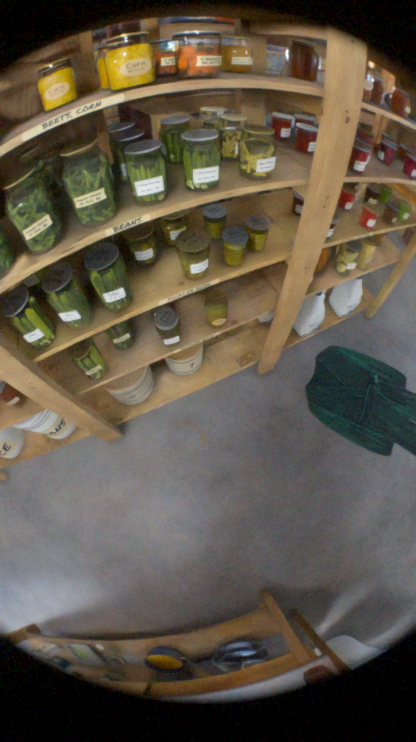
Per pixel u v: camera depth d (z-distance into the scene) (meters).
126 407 1.344
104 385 1.118
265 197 0.920
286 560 1.077
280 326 1.092
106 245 0.588
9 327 0.705
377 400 1.425
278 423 1.416
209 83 0.272
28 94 0.337
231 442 1.383
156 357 0.957
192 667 0.588
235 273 0.755
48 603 0.877
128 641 0.680
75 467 1.326
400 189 1.941
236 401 1.478
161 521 1.207
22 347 0.672
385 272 1.877
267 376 1.532
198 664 0.590
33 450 1.235
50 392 0.750
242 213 0.871
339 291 1.431
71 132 0.558
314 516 1.178
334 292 1.485
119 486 1.288
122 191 0.523
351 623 0.765
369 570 0.960
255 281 1.088
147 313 1.041
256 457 1.343
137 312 0.713
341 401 1.442
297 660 0.305
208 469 1.326
